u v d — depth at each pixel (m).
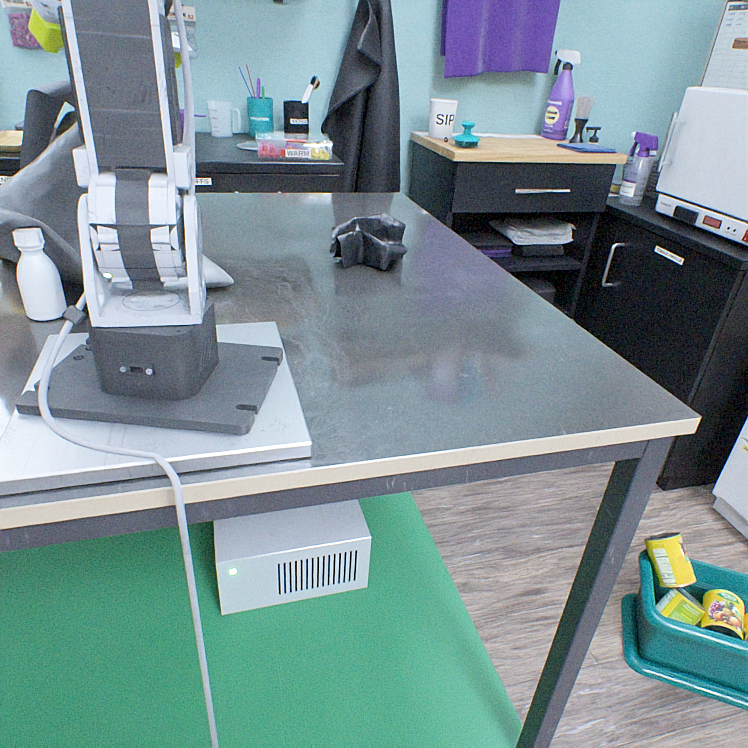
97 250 0.392
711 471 1.748
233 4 1.518
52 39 0.510
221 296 0.684
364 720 0.871
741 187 1.397
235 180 1.308
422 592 1.083
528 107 1.861
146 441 0.411
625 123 1.977
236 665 0.935
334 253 0.821
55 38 0.511
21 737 0.823
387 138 1.663
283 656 0.954
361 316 0.658
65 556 1.106
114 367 0.431
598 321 1.876
